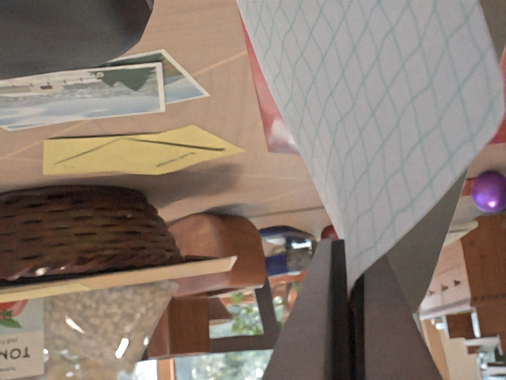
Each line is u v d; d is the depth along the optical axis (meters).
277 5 0.135
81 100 0.493
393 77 0.102
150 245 0.715
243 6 0.153
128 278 0.713
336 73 0.119
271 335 1.555
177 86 0.499
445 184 0.089
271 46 0.141
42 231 0.672
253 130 0.620
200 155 0.657
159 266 0.710
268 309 1.560
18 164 0.623
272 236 1.084
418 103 0.096
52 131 0.555
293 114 0.138
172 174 0.722
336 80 0.119
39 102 0.486
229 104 0.550
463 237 3.558
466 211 1.194
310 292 0.115
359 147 0.112
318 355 0.101
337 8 0.116
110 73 0.458
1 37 0.302
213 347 1.558
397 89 0.101
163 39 0.428
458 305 3.700
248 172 0.755
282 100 0.142
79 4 0.284
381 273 0.115
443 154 0.090
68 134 0.566
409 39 0.098
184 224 0.924
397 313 0.105
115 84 0.475
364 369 0.103
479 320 3.472
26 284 0.666
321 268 0.120
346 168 0.118
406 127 0.099
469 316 4.071
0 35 0.300
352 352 0.110
